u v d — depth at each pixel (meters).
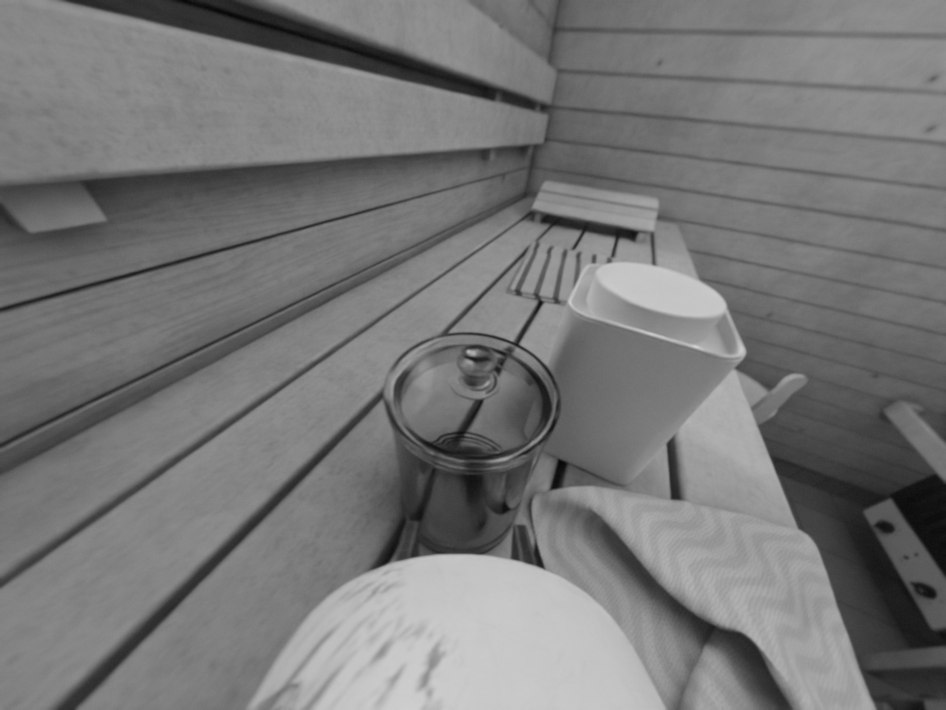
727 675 0.154
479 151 0.740
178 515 0.204
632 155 1.007
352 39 0.327
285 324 0.404
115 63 0.185
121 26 0.182
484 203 0.873
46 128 0.171
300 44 0.310
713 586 0.173
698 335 0.174
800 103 0.800
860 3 0.686
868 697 0.161
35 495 0.206
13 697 0.139
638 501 0.216
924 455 0.949
